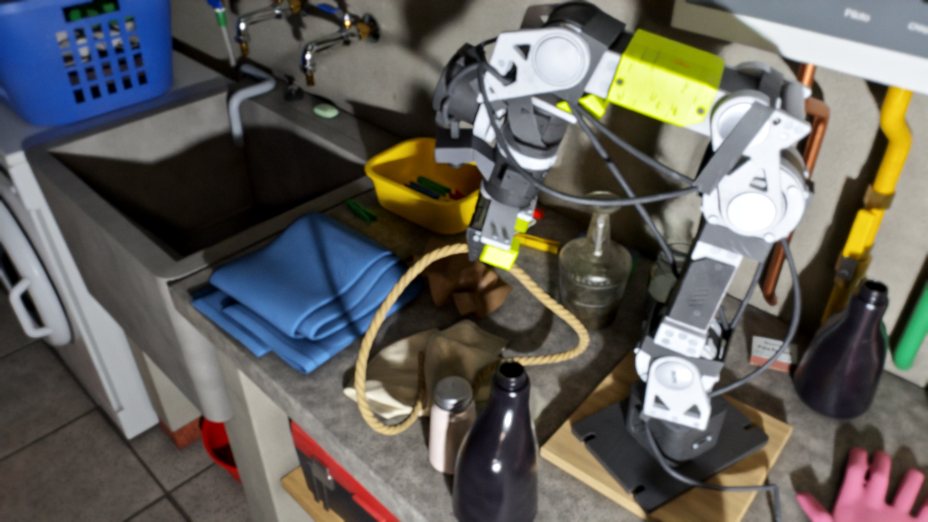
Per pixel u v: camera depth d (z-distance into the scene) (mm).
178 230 1676
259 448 1233
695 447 758
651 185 1056
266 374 914
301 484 1290
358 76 1462
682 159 999
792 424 843
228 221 1738
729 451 784
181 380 1293
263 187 1719
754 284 702
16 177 1433
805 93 586
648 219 660
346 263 1033
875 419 848
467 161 665
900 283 857
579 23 565
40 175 1354
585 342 852
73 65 1569
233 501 1767
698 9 646
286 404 897
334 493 1185
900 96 652
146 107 1585
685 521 726
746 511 750
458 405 733
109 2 1554
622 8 964
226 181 1716
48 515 1739
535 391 887
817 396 836
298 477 1302
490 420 667
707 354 693
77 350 1849
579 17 574
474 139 670
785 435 813
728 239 614
